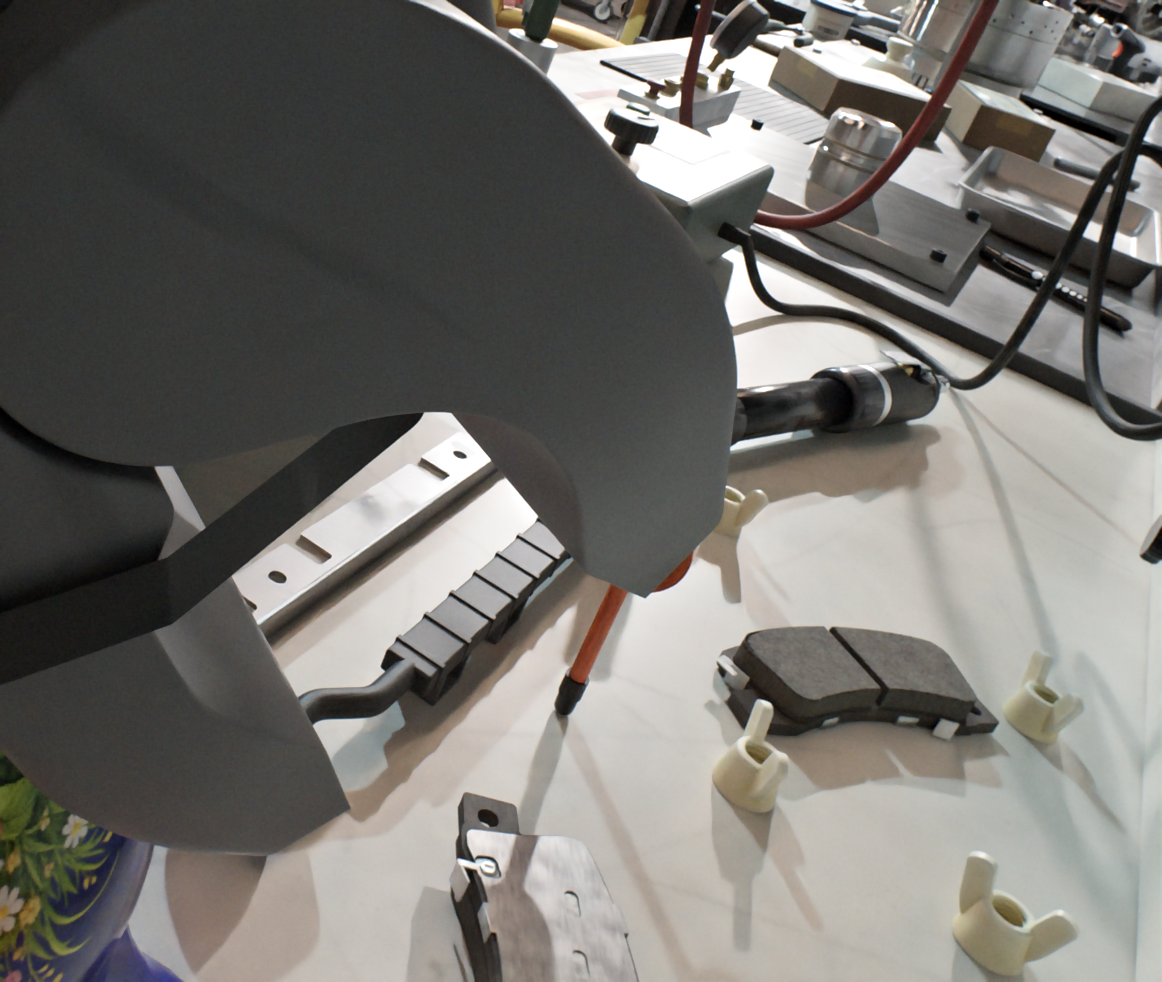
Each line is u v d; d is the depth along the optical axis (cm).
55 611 10.7
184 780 13.4
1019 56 205.1
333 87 9.4
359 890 34.0
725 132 132.7
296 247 10.0
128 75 8.6
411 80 9.7
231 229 9.7
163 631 12.9
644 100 121.1
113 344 9.7
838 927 37.8
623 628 48.2
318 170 9.7
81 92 8.5
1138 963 39.8
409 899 34.2
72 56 8.4
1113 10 471.2
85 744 12.1
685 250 12.2
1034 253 133.9
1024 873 42.4
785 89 179.8
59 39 8.4
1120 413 86.9
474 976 32.5
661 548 16.2
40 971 22.4
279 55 9.0
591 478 13.6
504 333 11.6
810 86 175.1
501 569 45.6
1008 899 38.9
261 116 9.2
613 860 37.6
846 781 44.0
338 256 10.3
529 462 14.8
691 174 82.5
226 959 31.0
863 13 281.4
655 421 13.7
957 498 67.7
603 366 12.5
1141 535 70.5
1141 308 126.1
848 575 56.9
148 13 8.4
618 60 159.2
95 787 12.6
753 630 50.7
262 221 9.7
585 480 13.6
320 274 10.3
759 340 80.3
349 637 43.1
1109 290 128.9
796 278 94.4
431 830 36.5
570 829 38.2
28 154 8.6
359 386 11.1
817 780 43.6
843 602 54.7
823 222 109.0
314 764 14.9
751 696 45.6
